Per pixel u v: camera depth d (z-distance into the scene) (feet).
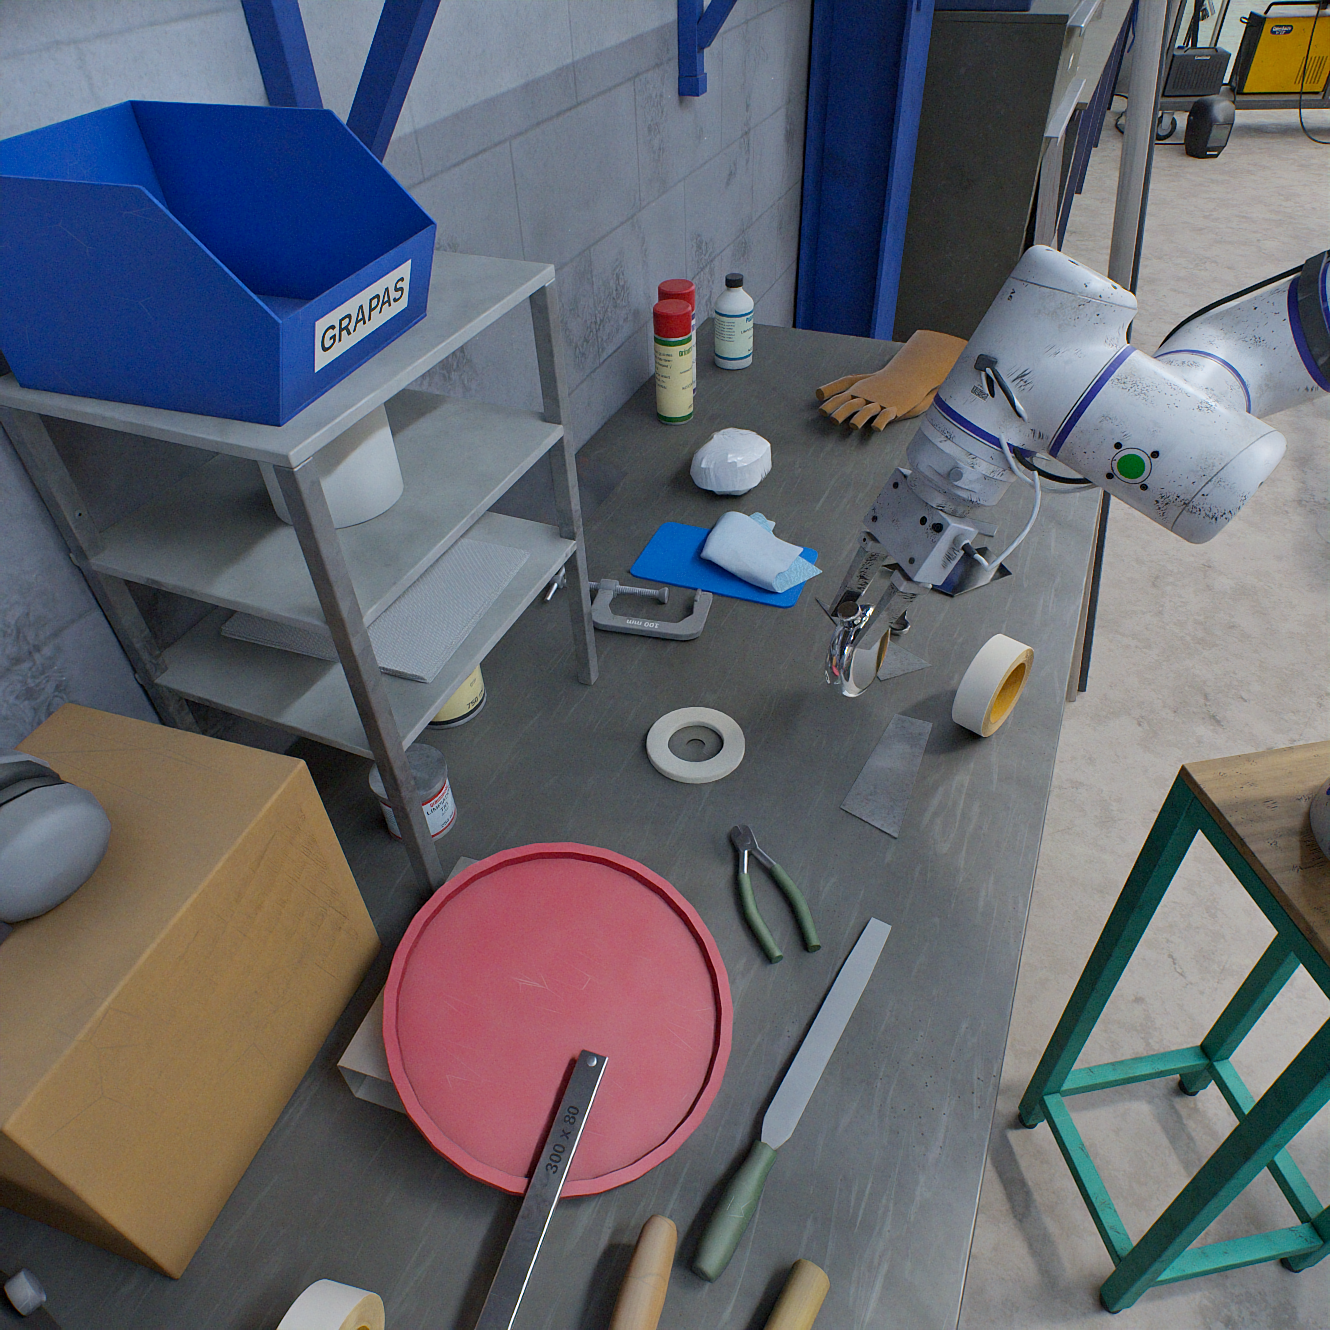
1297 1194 4.726
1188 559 9.379
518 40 4.065
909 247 9.099
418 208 2.403
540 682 3.987
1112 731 7.700
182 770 2.466
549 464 4.643
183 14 2.649
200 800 2.388
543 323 2.951
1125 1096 5.546
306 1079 2.756
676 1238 2.285
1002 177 8.428
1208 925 6.358
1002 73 7.954
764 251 7.690
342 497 2.685
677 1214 2.456
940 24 7.913
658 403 5.582
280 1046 2.615
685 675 3.987
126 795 2.409
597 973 2.796
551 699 3.908
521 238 4.444
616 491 5.091
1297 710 7.802
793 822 3.390
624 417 5.713
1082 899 6.542
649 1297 2.174
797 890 3.126
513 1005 2.692
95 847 2.104
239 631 3.095
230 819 2.338
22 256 2.081
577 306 5.086
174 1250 2.342
